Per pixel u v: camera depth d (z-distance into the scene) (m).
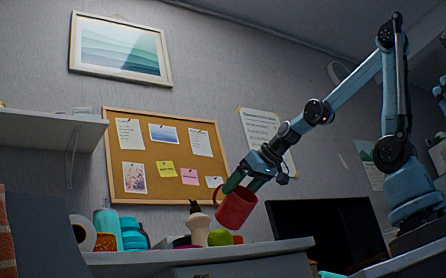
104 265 0.647
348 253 1.605
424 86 3.910
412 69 3.530
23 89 1.370
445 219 0.595
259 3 2.392
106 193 1.354
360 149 2.464
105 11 1.851
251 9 2.426
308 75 2.588
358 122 2.642
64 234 0.518
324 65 2.810
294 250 0.936
